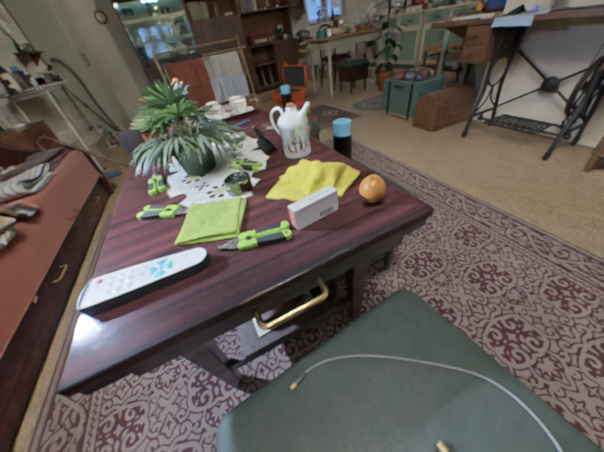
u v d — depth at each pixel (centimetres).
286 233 39.9
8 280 85.7
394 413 33.2
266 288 32.5
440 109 192.4
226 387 75.3
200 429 67.7
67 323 104.4
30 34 284.0
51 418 75.1
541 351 69.8
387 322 43.6
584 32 135.5
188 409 72.0
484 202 124.4
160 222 49.3
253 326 72.6
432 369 36.6
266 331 70.3
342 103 317.1
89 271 128.7
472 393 33.6
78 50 311.5
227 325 33.5
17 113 220.4
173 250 41.6
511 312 79.8
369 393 35.5
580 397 60.4
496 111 194.0
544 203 118.0
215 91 290.9
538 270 90.0
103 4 337.2
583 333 71.5
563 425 29.9
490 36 145.2
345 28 301.3
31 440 71.1
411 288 92.6
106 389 79.9
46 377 86.5
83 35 345.5
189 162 60.7
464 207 123.7
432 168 158.8
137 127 78.9
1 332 76.5
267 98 412.9
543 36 151.8
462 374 35.6
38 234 107.1
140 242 44.9
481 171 147.7
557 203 116.6
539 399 32.4
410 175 155.0
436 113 193.1
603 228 100.9
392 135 210.8
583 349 68.3
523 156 154.0
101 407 75.7
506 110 187.3
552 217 110.1
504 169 145.8
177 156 56.3
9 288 84.9
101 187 190.0
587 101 137.2
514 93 178.2
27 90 198.7
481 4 204.6
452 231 112.1
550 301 80.5
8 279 85.8
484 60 154.4
